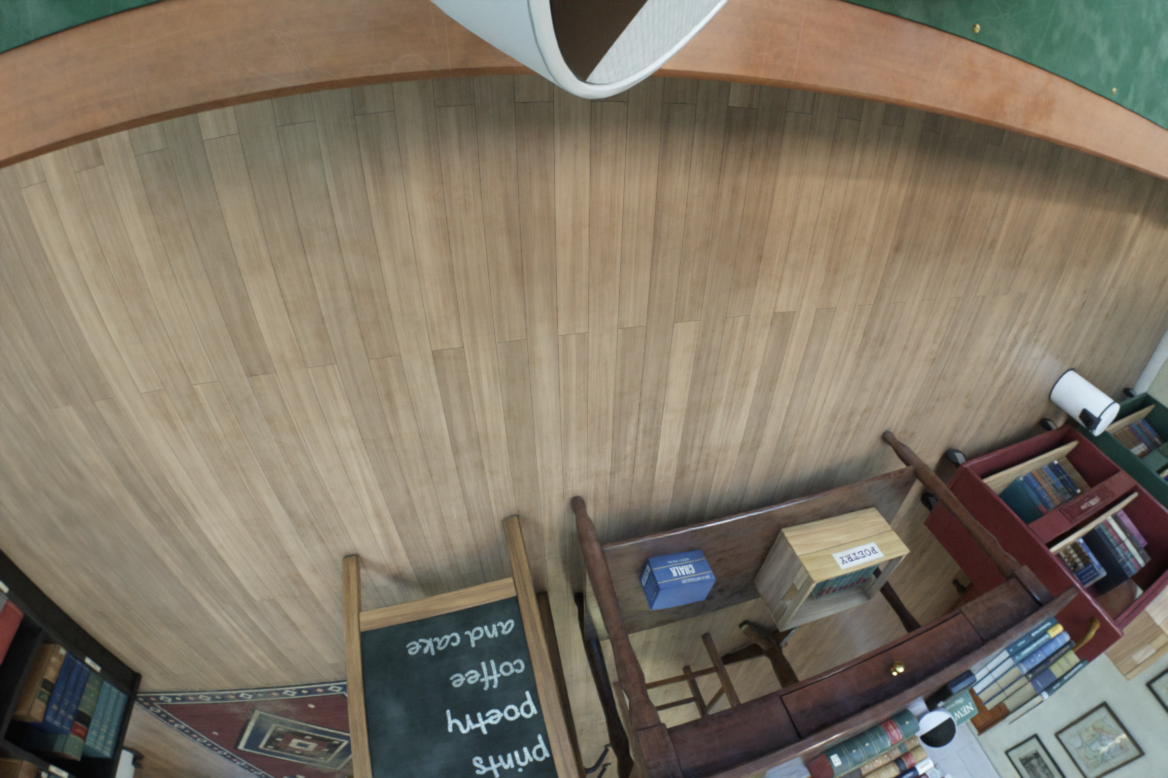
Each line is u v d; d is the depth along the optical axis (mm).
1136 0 227
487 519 1259
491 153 764
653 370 1118
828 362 1264
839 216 1008
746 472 1440
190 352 791
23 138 138
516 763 896
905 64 234
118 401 789
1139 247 1443
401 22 172
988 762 3256
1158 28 245
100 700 1089
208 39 151
